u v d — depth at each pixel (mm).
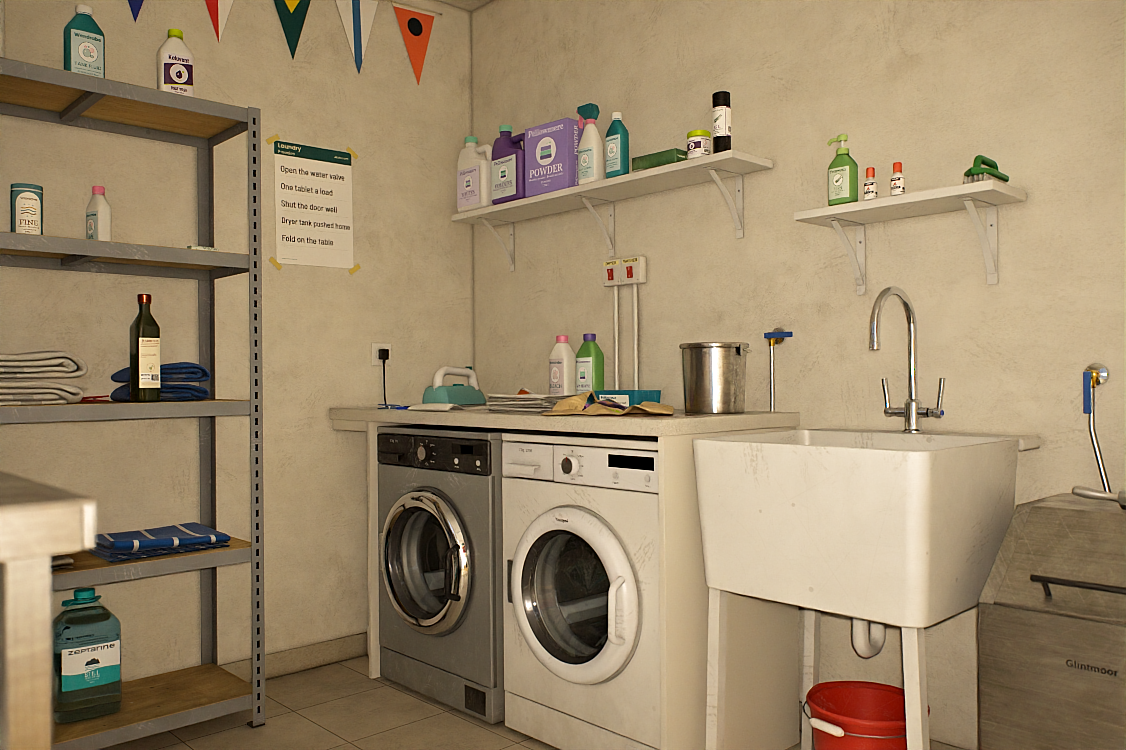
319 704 2778
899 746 1945
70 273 2631
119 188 2725
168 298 2821
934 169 2262
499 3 3517
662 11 2911
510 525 2526
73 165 2639
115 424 2711
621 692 2218
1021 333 2113
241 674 2959
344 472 3239
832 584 1814
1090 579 1582
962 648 2216
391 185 3386
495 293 3543
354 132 3280
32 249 2217
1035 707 1594
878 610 1744
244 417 2987
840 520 1792
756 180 2650
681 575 2116
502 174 3185
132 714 2437
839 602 1805
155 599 2786
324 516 3184
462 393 3194
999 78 2147
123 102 2510
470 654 2631
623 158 2774
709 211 2776
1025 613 1606
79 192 2649
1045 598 1595
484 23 3586
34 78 2224
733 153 2470
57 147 2610
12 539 739
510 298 3476
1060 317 2051
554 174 2998
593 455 2280
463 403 3190
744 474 1954
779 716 2390
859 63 2410
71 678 2368
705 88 2786
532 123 3378
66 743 2259
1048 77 2068
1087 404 1952
